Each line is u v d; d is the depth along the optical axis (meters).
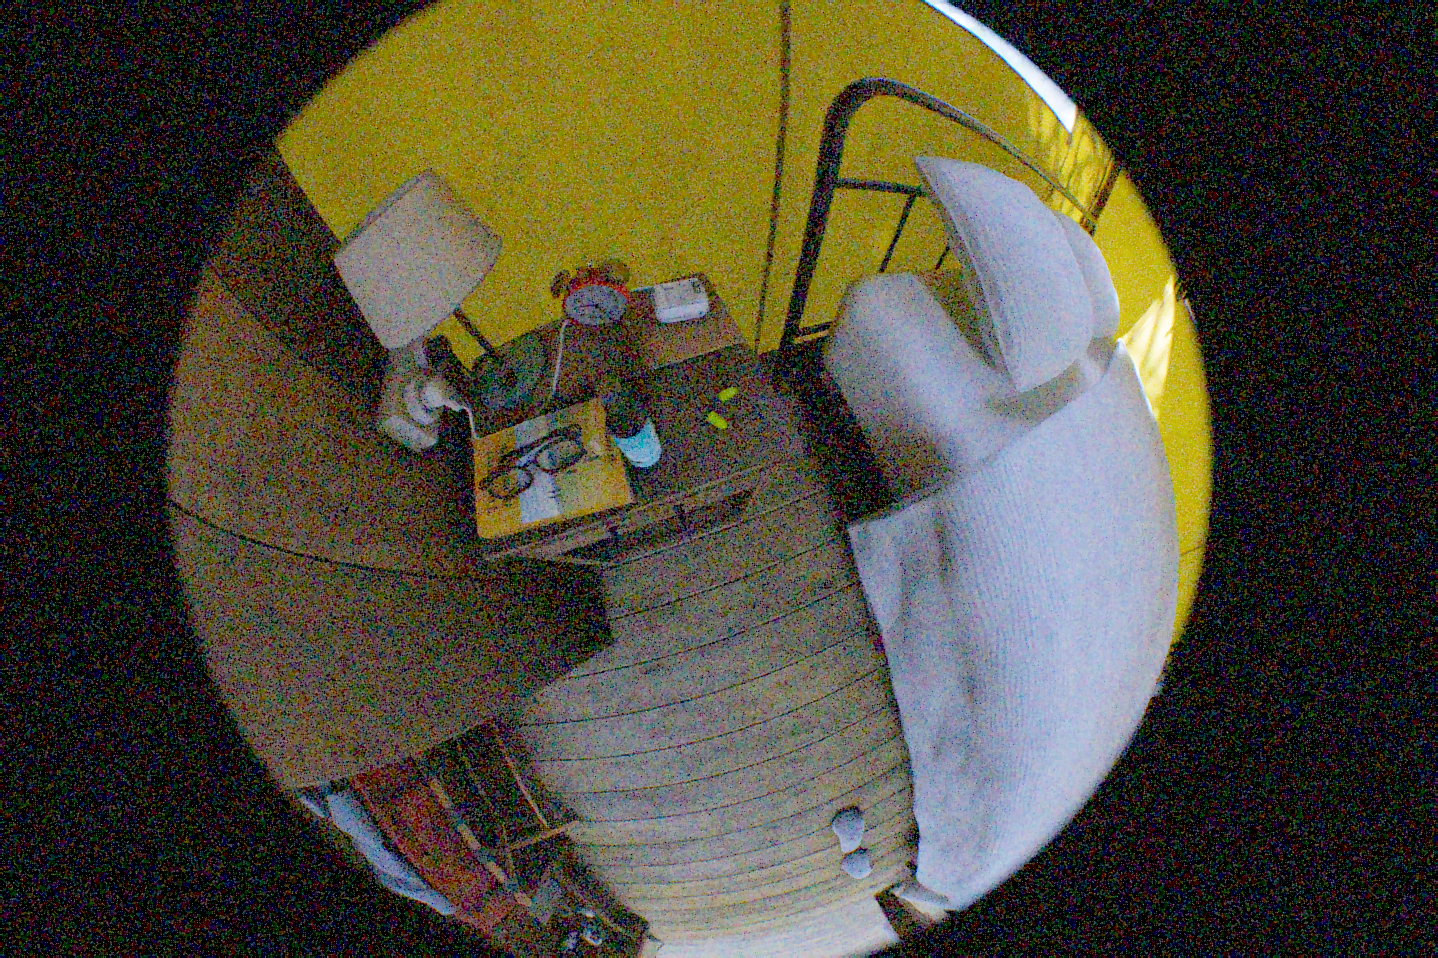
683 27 0.129
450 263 0.198
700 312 0.422
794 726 0.659
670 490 0.358
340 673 0.111
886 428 0.476
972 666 0.278
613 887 0.402
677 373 0.407
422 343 0.305
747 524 0.859
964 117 0.144
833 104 0.194
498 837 0.361
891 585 0.472
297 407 0.140
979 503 0.289
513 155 0.254
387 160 0.149
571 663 0.523
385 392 0.270
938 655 0.351
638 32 0.129
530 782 0.610
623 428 0.276
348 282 0.145
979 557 0.282
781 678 0.713
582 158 0.300
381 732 0.115
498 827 0.414
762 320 0.771
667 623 0.788
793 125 0.304
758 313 0.746
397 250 0.152
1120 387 0.278
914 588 0.410
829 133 0.233
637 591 0.821
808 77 0.212
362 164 0.124
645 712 0.705
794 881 0.381
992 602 0.261
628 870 0.456
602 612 0.799
